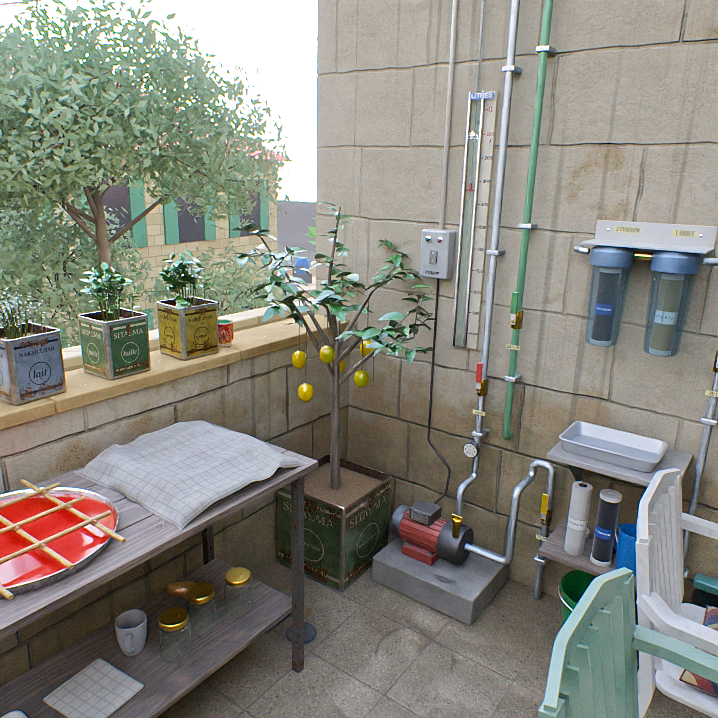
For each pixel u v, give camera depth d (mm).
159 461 1703
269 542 2553
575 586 2227
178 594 1949
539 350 2241
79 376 1874
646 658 1406
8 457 1606
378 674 2015
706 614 1655
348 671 2024
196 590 1831
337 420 2426
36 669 1687
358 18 2386
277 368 2392
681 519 1702
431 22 2218
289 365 2446
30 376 1637
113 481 1636
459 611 2255
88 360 1881
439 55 2226
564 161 2051
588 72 1951
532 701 1927
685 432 2009
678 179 1868
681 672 1482
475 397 2438
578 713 1034
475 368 2410
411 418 2643
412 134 2356
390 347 2251
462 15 2147
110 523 1450
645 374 2043
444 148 2270
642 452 2003
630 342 2050
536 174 2114
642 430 2087
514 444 2381
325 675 2005
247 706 1880
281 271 2274
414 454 2674
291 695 1924
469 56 2163
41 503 1529
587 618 1106
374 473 2618
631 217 1967
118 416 1852
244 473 1658
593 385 2153
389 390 2680
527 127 2098
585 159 2011
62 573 1262
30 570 1272
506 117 2072
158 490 1570
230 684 1959
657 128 1872
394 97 2367
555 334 2194
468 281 2316
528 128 2097
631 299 2019
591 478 2229
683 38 1785
